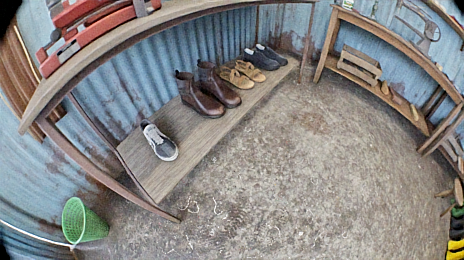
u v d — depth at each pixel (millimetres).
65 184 499
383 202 711
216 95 857
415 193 686
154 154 686
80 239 378
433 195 617
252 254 637
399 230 569
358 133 1039
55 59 135
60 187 463
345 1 678
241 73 1042
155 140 650
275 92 1288
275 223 724
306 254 615
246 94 908
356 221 678
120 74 597
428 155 865
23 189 213
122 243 617
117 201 762
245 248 656
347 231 654
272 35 1568
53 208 419
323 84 1389
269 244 663
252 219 741
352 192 783
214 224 727
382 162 881
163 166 651
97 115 586
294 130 1057
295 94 1279
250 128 1069
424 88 818
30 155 263
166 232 689
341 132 1045
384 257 497
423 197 644
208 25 861
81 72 151
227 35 1047
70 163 512
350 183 818
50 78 132
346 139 1008
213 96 883
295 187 831
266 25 1362
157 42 669
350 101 1258
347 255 572
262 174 882
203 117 809
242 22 1082
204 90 892
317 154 946
